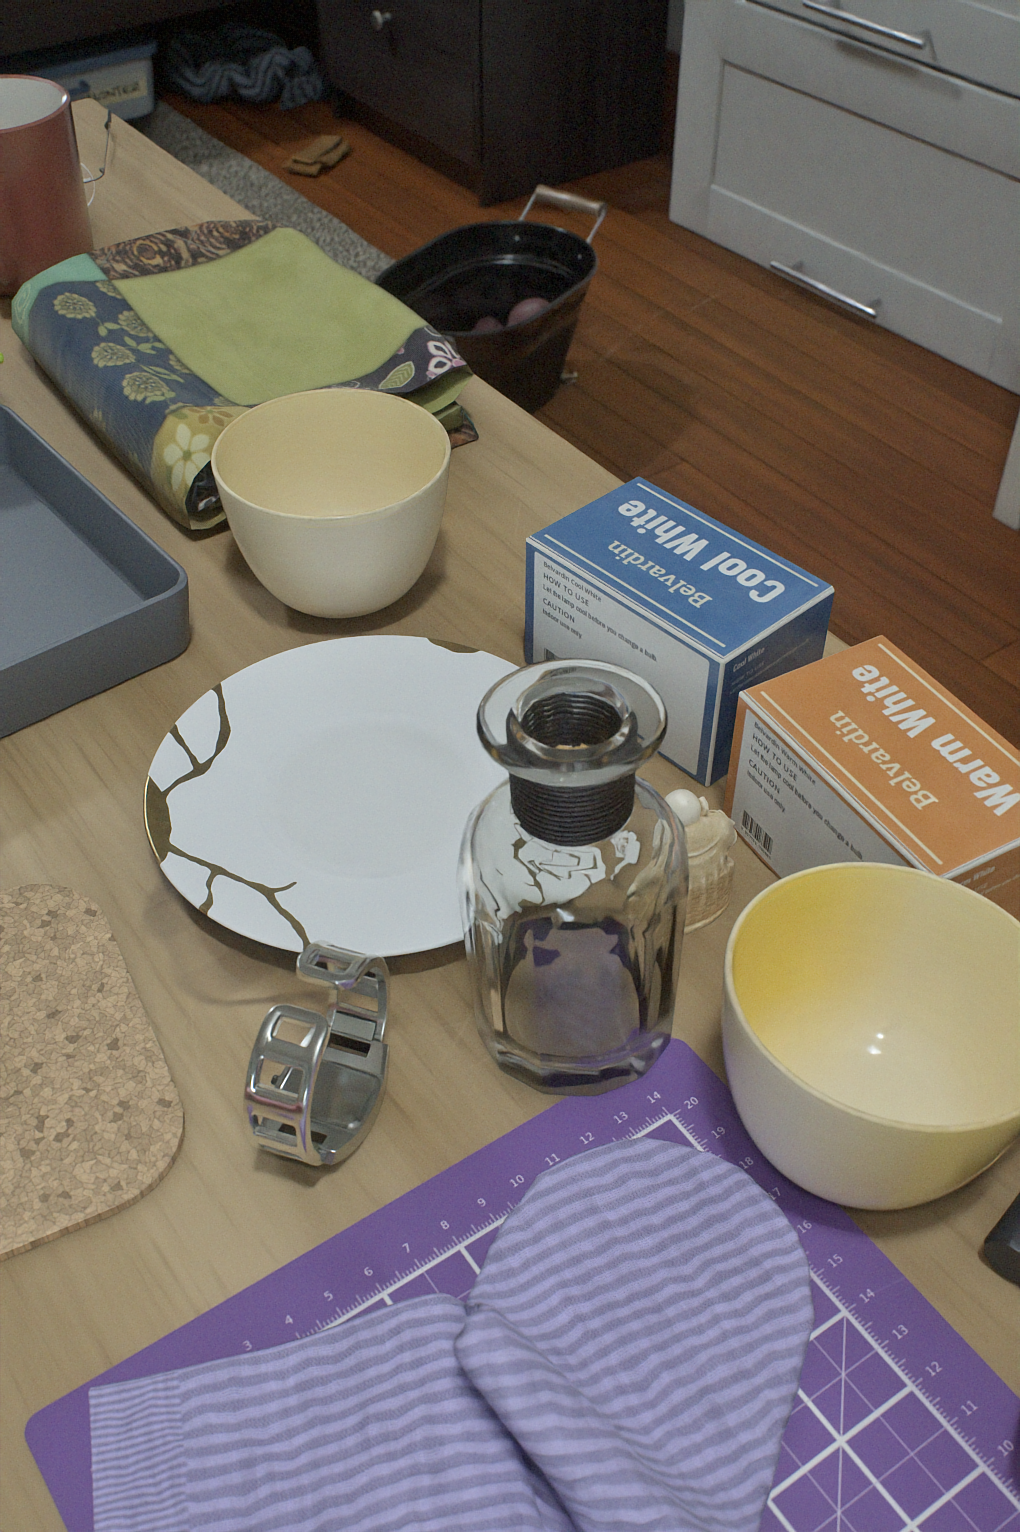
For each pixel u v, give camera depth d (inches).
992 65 78.06
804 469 80.78
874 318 89.64
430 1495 14.49
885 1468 15.38
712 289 95.18
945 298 86.89
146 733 23.36
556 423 84.23
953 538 76.34
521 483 28.15
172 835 21.03
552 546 22.63
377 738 22.78
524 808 16.40
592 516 23.18
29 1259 17.16
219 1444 15.41
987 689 68.20
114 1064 18.84
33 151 31.30
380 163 108.92
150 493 27.46
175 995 19.80
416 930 19.82
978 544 75.98
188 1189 17.79
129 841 21.75
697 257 98.29
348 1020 18.82
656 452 82.00
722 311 93.14
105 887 21.13
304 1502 14.88
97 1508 14.97
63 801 22.33
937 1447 15.52
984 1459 15.43
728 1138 18.12
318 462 25.98
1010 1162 18.00
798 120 89.91
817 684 20.40
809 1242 17.15
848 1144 15.52
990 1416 15.75
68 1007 19.47
